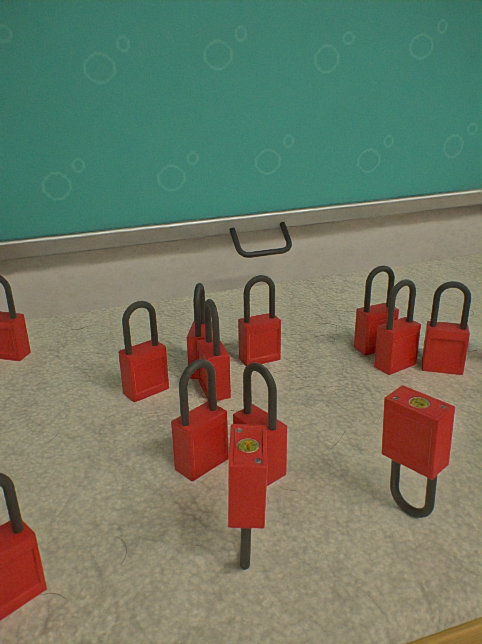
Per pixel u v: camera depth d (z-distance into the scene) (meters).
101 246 0.742
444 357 0.579
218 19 0.688
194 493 0.439
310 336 0.661
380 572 0.373
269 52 0.721
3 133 0.663
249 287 0.575
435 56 0.792
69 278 0.775
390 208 0.855
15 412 0.537
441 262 0.864
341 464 0.466
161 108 0.707
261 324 0.588
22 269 0.751
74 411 0.537
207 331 0.550
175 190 0.751
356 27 0.743
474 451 0.478
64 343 0.655
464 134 0.854
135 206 0.743
